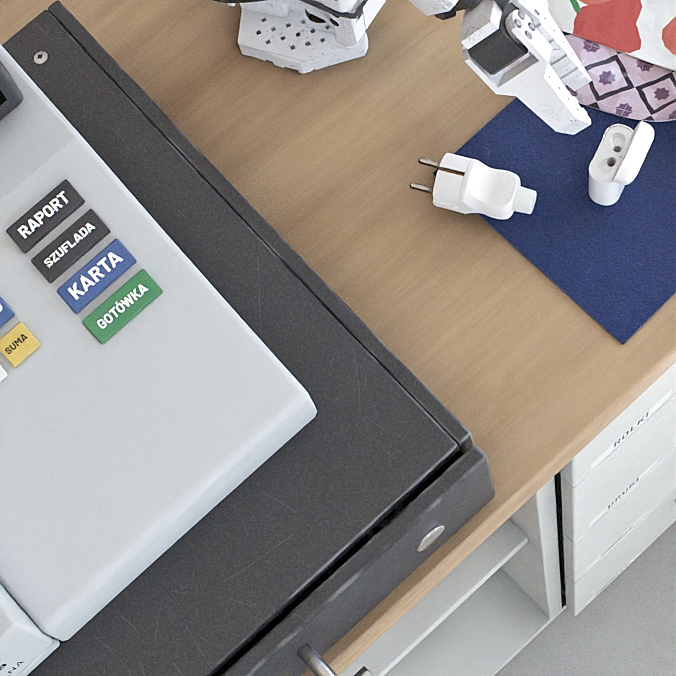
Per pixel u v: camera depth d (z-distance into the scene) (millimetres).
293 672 915
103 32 1089
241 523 867
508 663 1882
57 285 845
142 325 849
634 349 1020
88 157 862
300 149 1061
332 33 1075
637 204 1051
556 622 1901
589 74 1082
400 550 893
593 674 1880
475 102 1077
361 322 910
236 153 1059
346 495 875
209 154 1058
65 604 813
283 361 900
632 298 1029
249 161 1057
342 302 914
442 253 1038
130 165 939
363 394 895
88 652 839
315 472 879
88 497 826
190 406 845
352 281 1030
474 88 1080
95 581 819
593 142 1066
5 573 810
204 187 936
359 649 963
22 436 826
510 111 1072
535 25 986
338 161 1059
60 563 816
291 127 1067
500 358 1015
